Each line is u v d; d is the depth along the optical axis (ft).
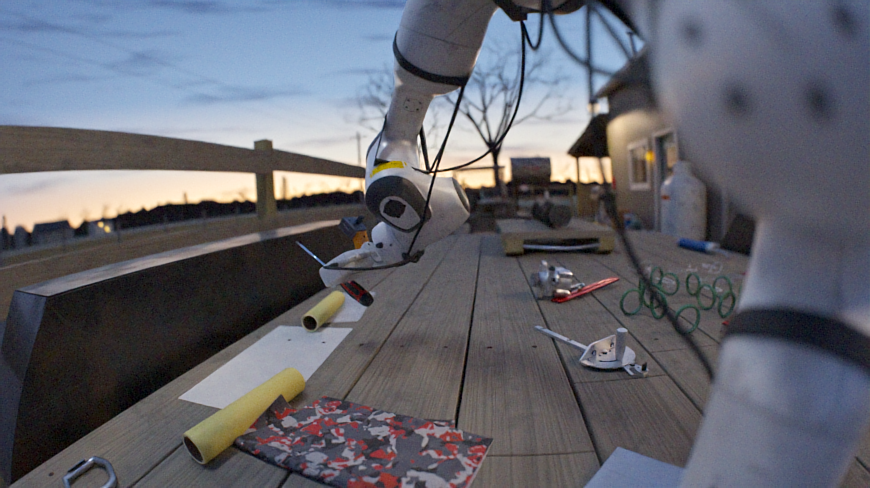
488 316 3.025
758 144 0.183
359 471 1.205
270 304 3.422
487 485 1.121
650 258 5.000
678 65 0.235
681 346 1.991
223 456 1.238
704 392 1.423
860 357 0.204
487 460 1.264
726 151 0.220
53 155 2.038
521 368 2.038
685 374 1.643
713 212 13.960
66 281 1.541
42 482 0.679
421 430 1.478
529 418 1.525
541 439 1.357
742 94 0.175
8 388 0.949
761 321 0.379
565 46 0.587
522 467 1.197
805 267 0.368
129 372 1.671
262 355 2.344
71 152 2.259
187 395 1.711
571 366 1.985
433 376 2.019
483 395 1.776
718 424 0.411
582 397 1.637
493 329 2.715
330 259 4.911
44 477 0.713
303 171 7.403
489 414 1.596
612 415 1.437
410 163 1.852
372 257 2.209
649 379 1.682
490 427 1.490
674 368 1.737
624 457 1.077
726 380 0.415
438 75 1.313
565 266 4.859
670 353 1.928
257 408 1.468
